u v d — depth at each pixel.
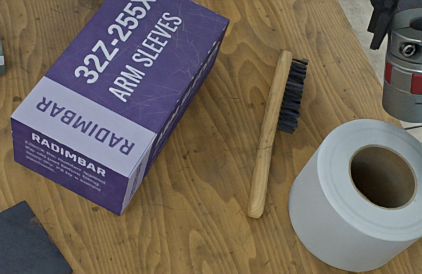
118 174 0.671
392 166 0.768
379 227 0.695
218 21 0.802
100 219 0.745
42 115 0.683
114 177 0.680
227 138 0.838
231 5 0.957
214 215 0.779
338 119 0.892
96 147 0.678
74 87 0.709
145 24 0.775
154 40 0.766
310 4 0.993
